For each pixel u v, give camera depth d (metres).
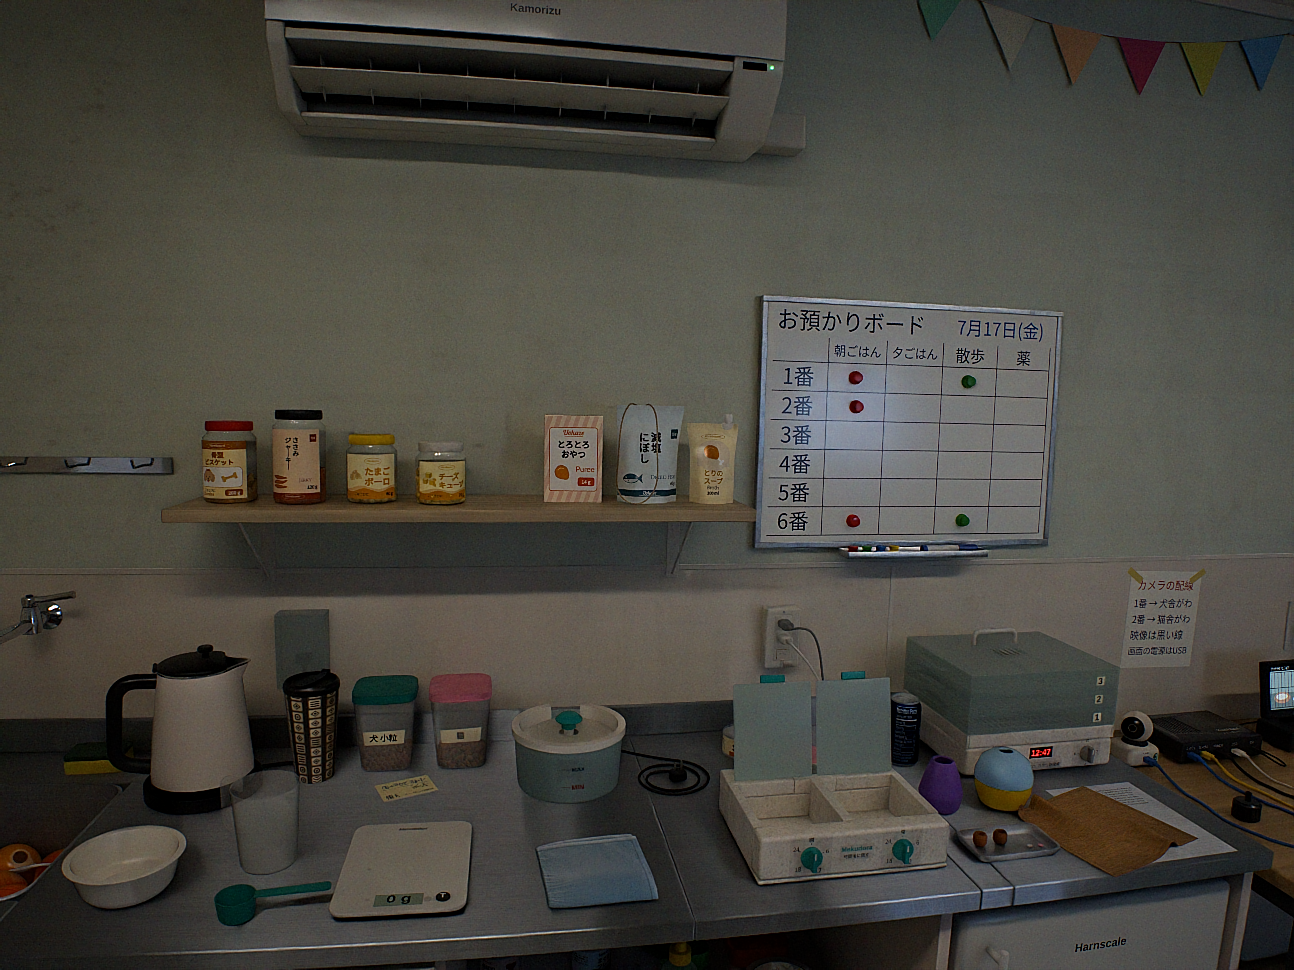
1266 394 1.777
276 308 1.420
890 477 1.625
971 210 1.615
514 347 1.495
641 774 1.418
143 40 1.338
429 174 1.440
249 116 1.380
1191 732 1.654
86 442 1.389
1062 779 1.417
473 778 1.391
